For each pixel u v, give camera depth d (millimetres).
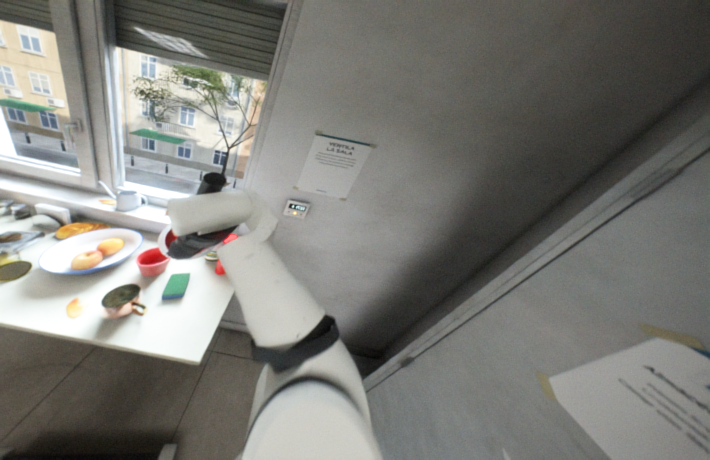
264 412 105
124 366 908
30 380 804
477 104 553
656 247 237
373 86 553
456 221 728
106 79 696
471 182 657
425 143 612
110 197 908
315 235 812
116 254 705
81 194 879
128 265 677
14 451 610
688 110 499
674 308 214
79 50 652
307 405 104
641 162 538
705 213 217
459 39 492
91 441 698
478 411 334
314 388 112
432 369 431
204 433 770
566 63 497
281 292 168
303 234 814
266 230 228
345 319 1055
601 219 285
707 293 201
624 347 232
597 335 253
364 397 126
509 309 345
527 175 631
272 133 636
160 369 925
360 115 590
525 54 495
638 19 451
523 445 276
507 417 300
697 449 181
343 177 683
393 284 905
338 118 599
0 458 571
